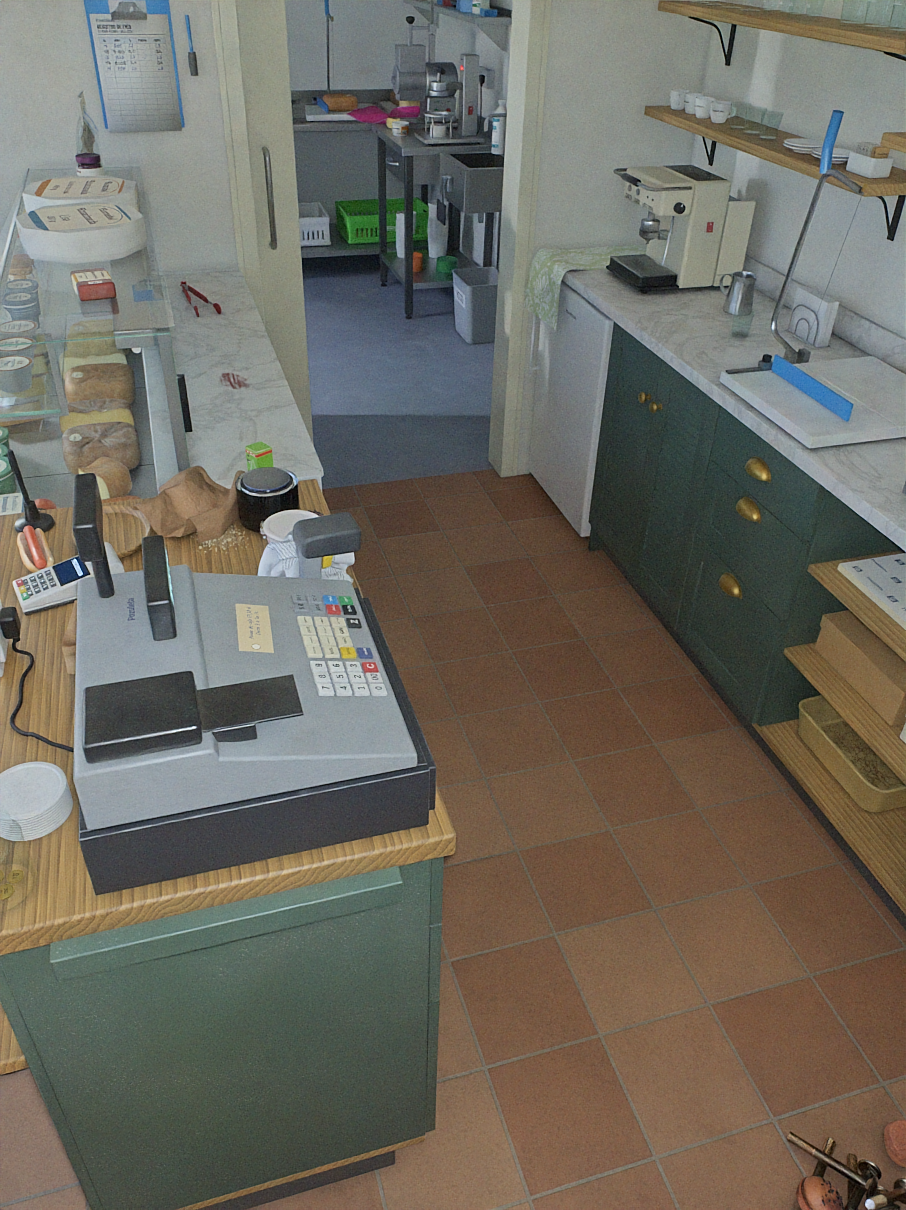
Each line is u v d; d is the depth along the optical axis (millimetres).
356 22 5769
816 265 2843
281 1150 1558
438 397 4563
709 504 2597
